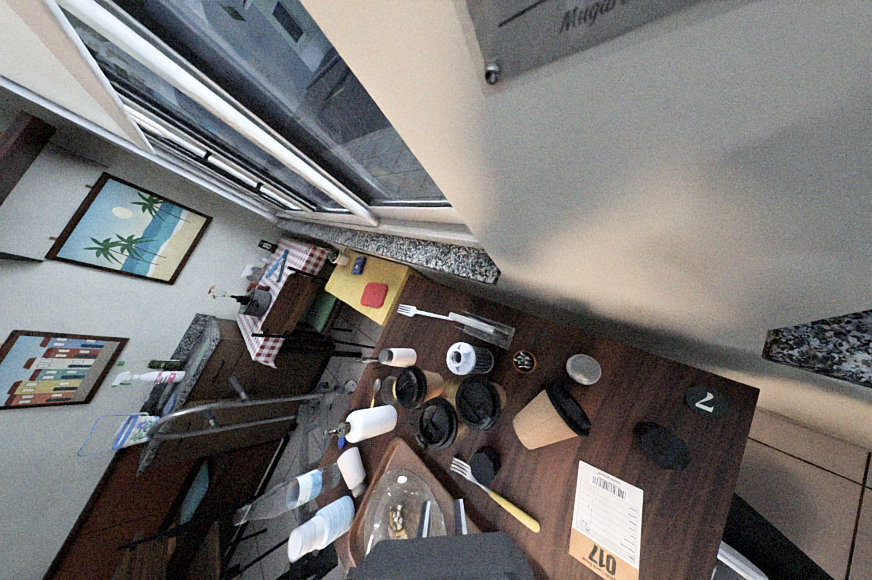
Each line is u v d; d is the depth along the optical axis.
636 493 0.310
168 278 1.386
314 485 0.545
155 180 1.260
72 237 1.107
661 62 0.083
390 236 0.666
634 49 0.083
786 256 0.140
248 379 1.546
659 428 0.291
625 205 0.154
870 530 0.558
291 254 1.457
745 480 0.678
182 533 1.536
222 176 0.946
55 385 1.183
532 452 0.392
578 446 0.361
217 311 1.622
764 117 0.086
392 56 0.123
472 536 0.140
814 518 0.601
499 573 0.119
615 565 0.298
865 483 0.581
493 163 0.168
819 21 0.063
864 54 0.065
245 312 1.275
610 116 0.107
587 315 0.476
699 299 0.231
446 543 0.135
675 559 0.276
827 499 0.601
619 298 0.315
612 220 0.173
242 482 1.755
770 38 0.069
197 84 0.346
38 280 1.079
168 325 1.452
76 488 1.343
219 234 1.520
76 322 1.190
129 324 1.328
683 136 0.103
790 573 0.513
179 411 0.961
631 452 0.327
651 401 0.333
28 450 1.184
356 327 2.025
